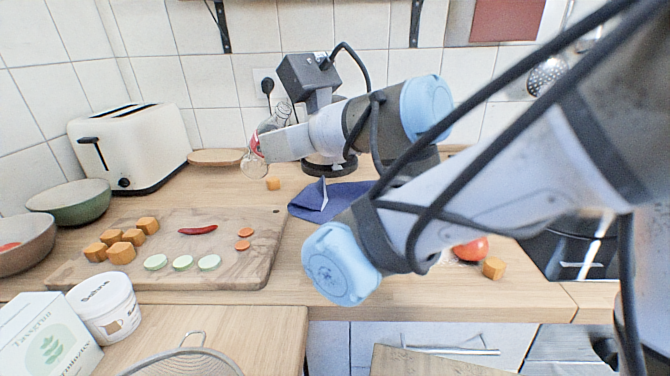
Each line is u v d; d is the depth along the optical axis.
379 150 0.287
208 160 0.794
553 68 0.746
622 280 0.175
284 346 0.361
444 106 0.261
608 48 0.084
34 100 0.619
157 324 0.395
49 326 0.292
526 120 0.097
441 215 0.150
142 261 0.481
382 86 0.850
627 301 0.175
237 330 0.383
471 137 0.914
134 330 0.387
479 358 0.497
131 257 0.482
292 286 0.447
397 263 0.186
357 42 0.797
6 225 0.526
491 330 0.461
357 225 0.197
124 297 0.361
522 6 0.684
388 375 0.372
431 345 0.485
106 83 0.803
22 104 0.596
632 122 0.093
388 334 0.475
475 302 0.411
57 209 0.549
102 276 0.381
